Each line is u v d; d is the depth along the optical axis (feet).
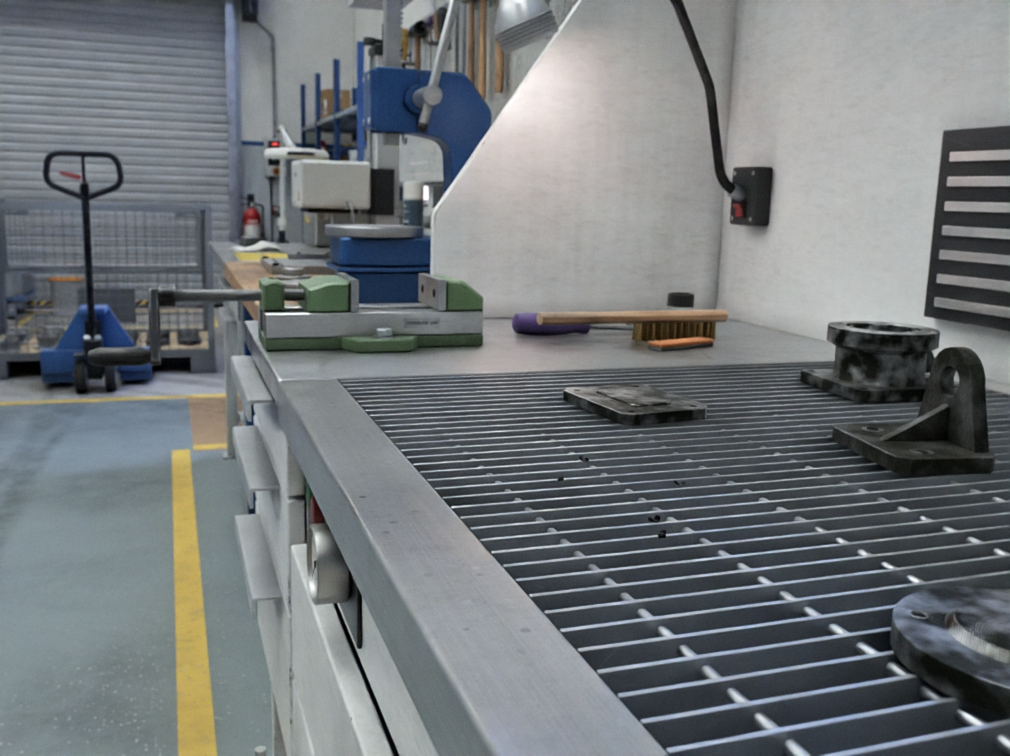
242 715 6.574
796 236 4.728
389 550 1.720
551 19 4.379
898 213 4.063
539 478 2.242
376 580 1.720
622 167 5.098
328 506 2.238
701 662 1.354
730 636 1.444
